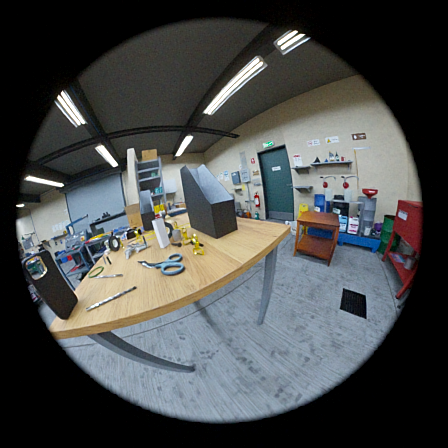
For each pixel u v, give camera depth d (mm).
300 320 495
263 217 3403
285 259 1365
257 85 1041
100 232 1368
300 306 622
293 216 2503
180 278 207
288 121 1628
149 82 635
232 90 988
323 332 297
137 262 277
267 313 688
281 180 2635
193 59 449
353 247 900
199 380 199
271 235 334
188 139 2664
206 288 182
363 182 816
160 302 140
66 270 1027
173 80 770
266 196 3207
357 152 728
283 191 2693
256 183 3178
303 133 1508
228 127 2922
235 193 4193
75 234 812
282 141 2031
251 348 411
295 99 1155
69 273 538
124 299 129
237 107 1849
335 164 1222
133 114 1189
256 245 296
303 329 409
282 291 874
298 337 368
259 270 1307
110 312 89
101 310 85
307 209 1908
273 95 1262
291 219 2705
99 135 935
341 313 332
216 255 284
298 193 2216
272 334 478
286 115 1575
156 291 166
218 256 278
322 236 1394
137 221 904
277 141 2140
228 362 329
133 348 124
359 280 450
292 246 1618
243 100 1565
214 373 252
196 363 324
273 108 1708
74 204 1880
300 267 1105
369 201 671
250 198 3643
